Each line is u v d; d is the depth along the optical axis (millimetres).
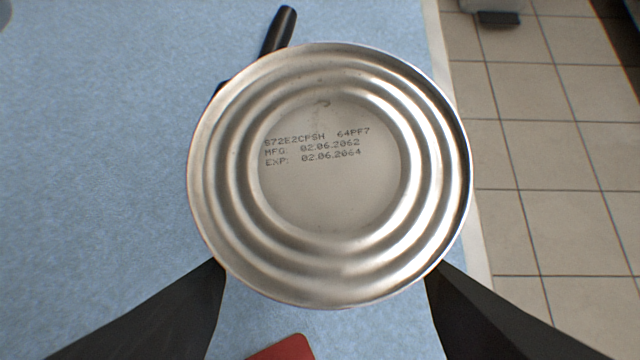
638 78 1621
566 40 1708
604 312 1161
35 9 377
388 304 262
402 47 377
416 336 254
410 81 113
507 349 78
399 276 95
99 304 253
